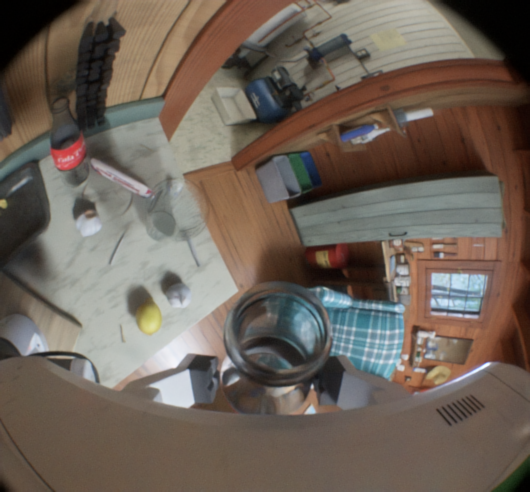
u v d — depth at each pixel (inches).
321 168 68.79
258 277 66.54
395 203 44.19
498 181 19.01
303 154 67.29
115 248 12.22
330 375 2.78
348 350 57.61
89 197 10.45
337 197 56.05
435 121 30.71
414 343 76.16
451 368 63.92
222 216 56.97
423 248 55.02
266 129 66.39
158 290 14.54
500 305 37.20
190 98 12.35
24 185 6.34
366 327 55.52
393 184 44.11
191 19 3.82
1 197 4.81
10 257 5.90
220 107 50.06
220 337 57.95
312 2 18.72
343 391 2.72
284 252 74.05
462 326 53.51
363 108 27.04
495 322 40.32
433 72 11.45
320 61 39.67
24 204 6.70
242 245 61.99
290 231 75.89
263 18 4.73
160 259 14.56
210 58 7.92
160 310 14.66
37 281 8.17
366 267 74.65
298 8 19.82
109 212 11.66
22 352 5.24
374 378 2.40
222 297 18.32
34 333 6.96
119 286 12.54
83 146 6.76
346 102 27.07
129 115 10.16
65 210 9.32
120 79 6.33
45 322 8.17
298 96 47.15
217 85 50.55
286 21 25.55
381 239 52.96
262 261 67.41
